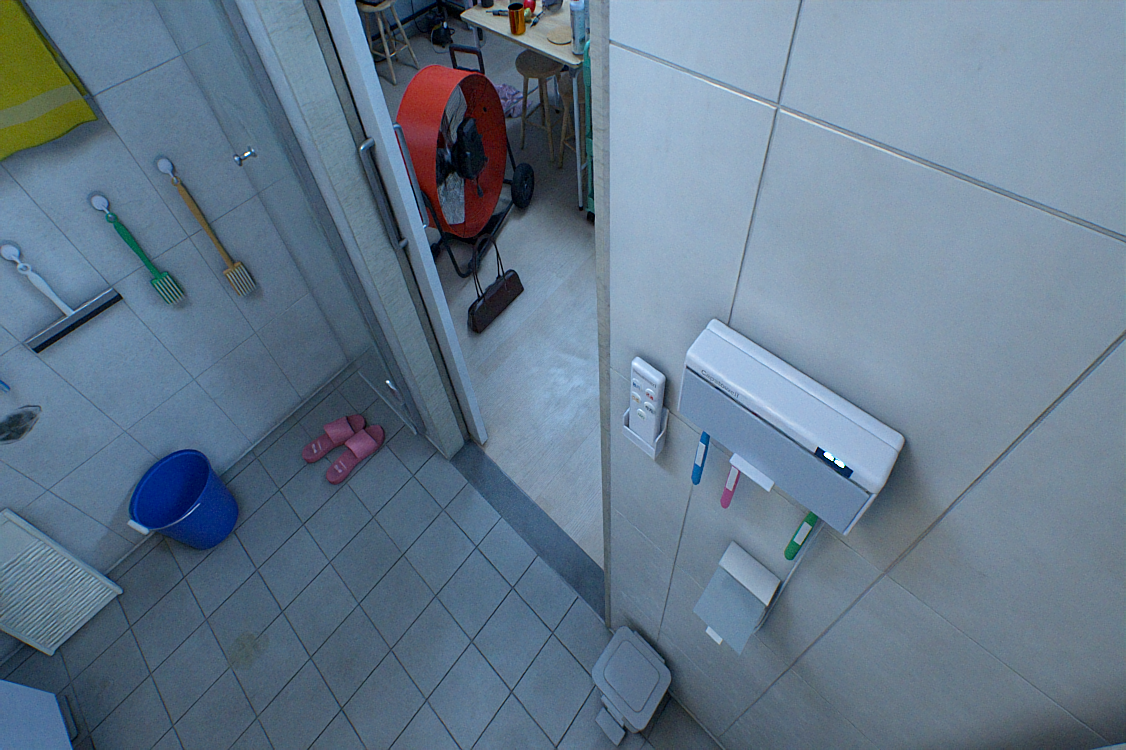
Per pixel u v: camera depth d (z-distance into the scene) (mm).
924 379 425
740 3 367
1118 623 422
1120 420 342
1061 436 374
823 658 804
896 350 429
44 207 1388
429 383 1803
